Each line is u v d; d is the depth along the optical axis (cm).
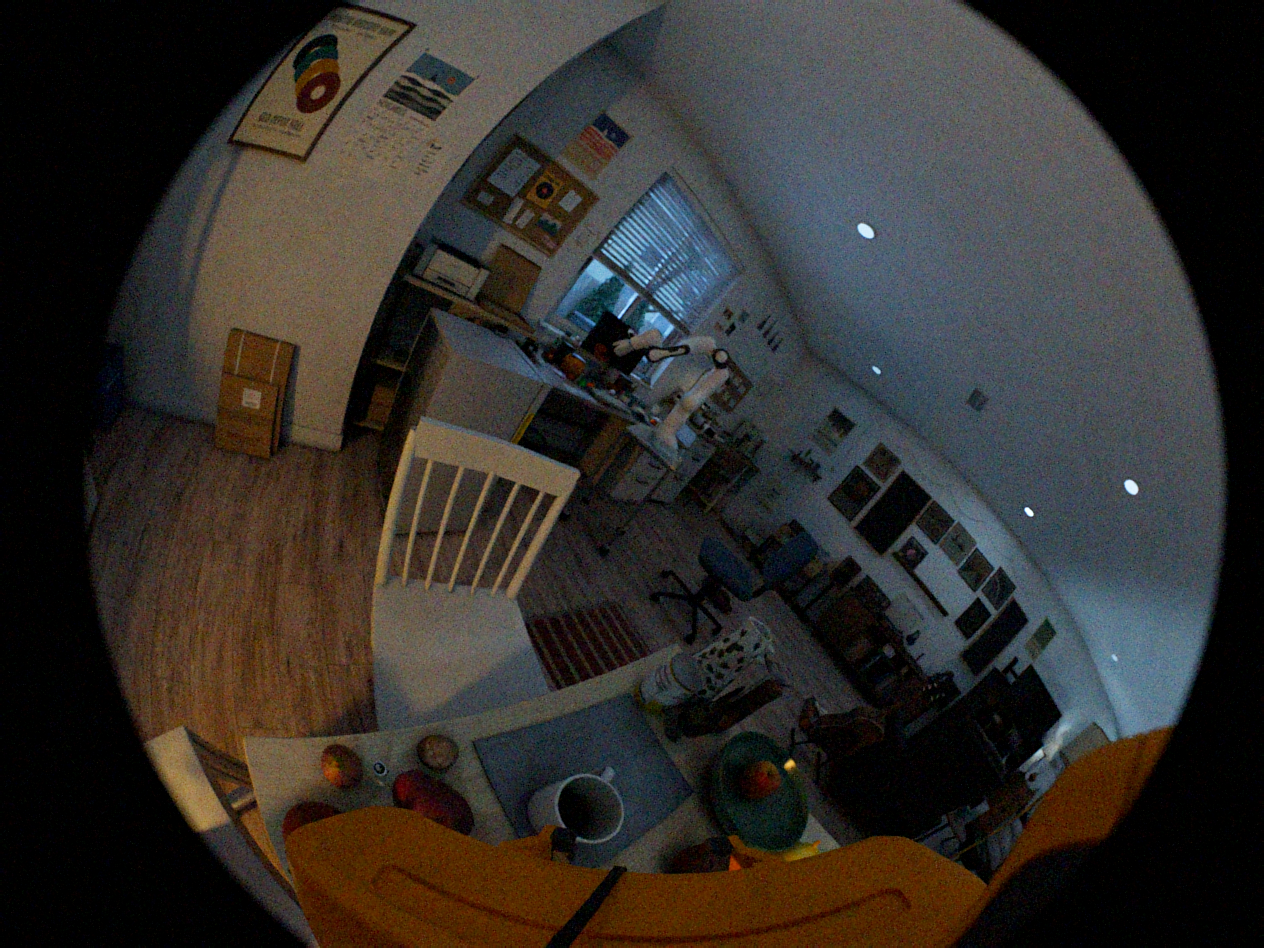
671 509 363.8
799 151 106.5
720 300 272.3
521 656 70.9
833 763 162.4
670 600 220.3
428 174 63.5
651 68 83.2
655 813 31.8
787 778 45.0
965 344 139.1
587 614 159.2
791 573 175.9
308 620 59.2
